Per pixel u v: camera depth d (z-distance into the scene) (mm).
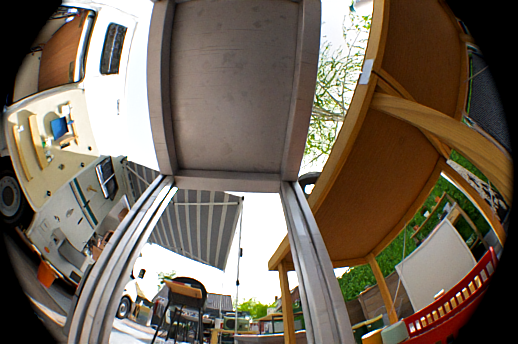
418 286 602
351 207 411
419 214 1572
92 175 1494
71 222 1023
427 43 116
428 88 197
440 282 394
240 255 1502
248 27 198
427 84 192
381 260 2125
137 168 2397
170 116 280
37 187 387
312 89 233
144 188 2618
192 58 226
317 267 166
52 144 580
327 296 129
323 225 447
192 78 248
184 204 2527
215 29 197
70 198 1037
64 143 746
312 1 136
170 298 937
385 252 2105
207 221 2759
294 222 228
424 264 671
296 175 326
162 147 283
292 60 235
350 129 255
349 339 73
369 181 362
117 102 1692
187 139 315
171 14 155
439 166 303
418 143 293
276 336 332
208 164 350
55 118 558
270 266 519
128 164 2393
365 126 281
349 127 258
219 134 313
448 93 177
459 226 711
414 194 407
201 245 3240
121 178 2307
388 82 190
